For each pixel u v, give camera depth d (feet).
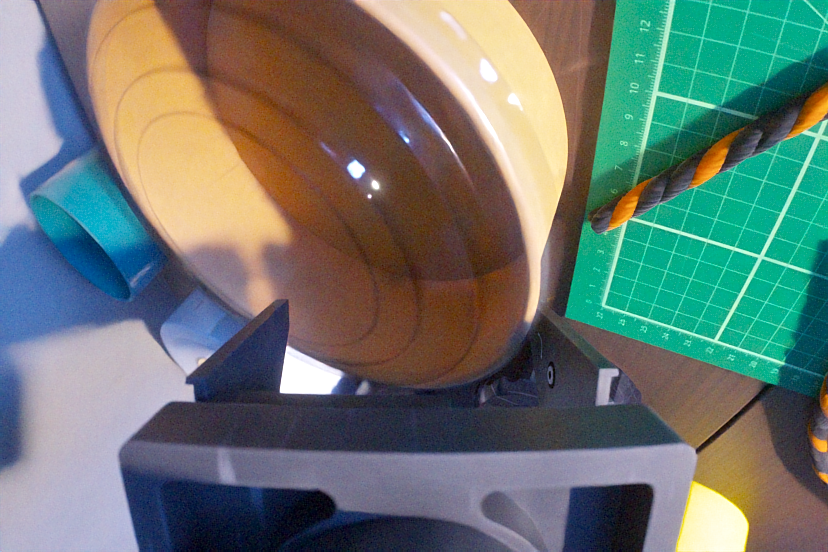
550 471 0.269
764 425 0.740
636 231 0.601
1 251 1.009
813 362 0.597
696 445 0.862
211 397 0.355
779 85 0.403
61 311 1.233
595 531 0.329
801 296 0.542
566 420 0.305
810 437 0.666
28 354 1.169
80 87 0.954
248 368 0.445
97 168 0.788
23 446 1.230
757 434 0.763
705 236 0.557
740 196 0.500
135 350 1.560
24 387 1.185
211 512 0.320
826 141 0.413
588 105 0.526
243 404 0.320
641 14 0.423
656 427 0.291
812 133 0.415
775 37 0.376
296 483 0.267
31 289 1.121
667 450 0.269
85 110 1.011
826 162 0.426
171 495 0.283
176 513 0.288
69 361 1.311
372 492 0.269
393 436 0.285
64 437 1.372
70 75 0.940
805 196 0.461
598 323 0.747
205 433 0.277
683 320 0.662
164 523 0.272
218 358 0.386
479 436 0.286
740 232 0.530
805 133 0.419
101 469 1.570
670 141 0.499
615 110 0.505
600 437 0.281
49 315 1.199
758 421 0.741
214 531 0.323
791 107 0.391
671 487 0.274
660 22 0.419
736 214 0.517
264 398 0.359
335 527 0.273
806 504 0.831
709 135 0.473
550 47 0.499
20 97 0.918
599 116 0.529
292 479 0.267
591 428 0.293
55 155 1.056
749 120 0.441
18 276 1.074
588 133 0.551
